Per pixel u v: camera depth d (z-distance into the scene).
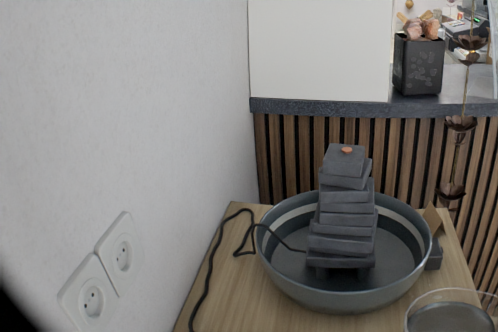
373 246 0.556
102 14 0.338
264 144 1.031
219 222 0.693
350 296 0.436
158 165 0.458
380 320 0.462
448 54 2.482
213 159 0.689
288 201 0.664
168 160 0.491
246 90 0.957
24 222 0.187
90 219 0.284
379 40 0.955
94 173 0.307
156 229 0.425
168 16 0.503
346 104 0.974
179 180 0.523
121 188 0.355
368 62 0.965
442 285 0.533
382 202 0.689
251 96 0.986
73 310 0.202
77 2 0.292
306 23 0.949
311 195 0.695
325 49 0.960
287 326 0.443
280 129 1.034
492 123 1.013
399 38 1.038
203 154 0.636
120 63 0.376
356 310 0.452
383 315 0.472
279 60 0.967
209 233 0.629
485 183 1.049
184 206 0.530
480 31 2.414
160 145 0.469
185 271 0.493
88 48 0.313
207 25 0.667
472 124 0.929
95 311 0.241
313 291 0.440
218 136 0.726
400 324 0.451
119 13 0.372
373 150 1.030
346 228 0.523
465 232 1.098
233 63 0.839
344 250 0.518
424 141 1.023
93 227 0.286
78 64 0.296
